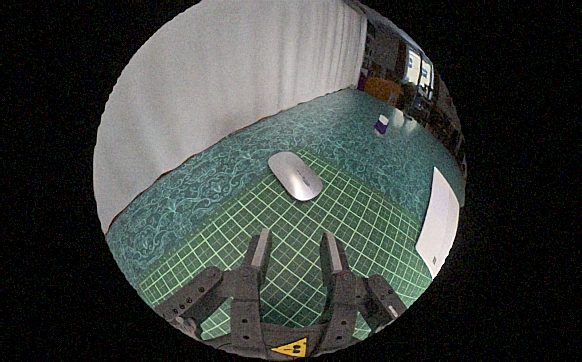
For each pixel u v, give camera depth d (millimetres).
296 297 132
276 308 122
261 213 209
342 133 365
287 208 216
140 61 88
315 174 245
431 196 215
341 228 194
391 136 387
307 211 213
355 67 649
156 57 115
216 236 180
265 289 139
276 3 170
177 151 253
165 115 196
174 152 247
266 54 275
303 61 371
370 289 50
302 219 204
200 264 151
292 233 190
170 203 209
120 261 94
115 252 99
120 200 168
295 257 168
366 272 147
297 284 144
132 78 99
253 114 360
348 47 493
